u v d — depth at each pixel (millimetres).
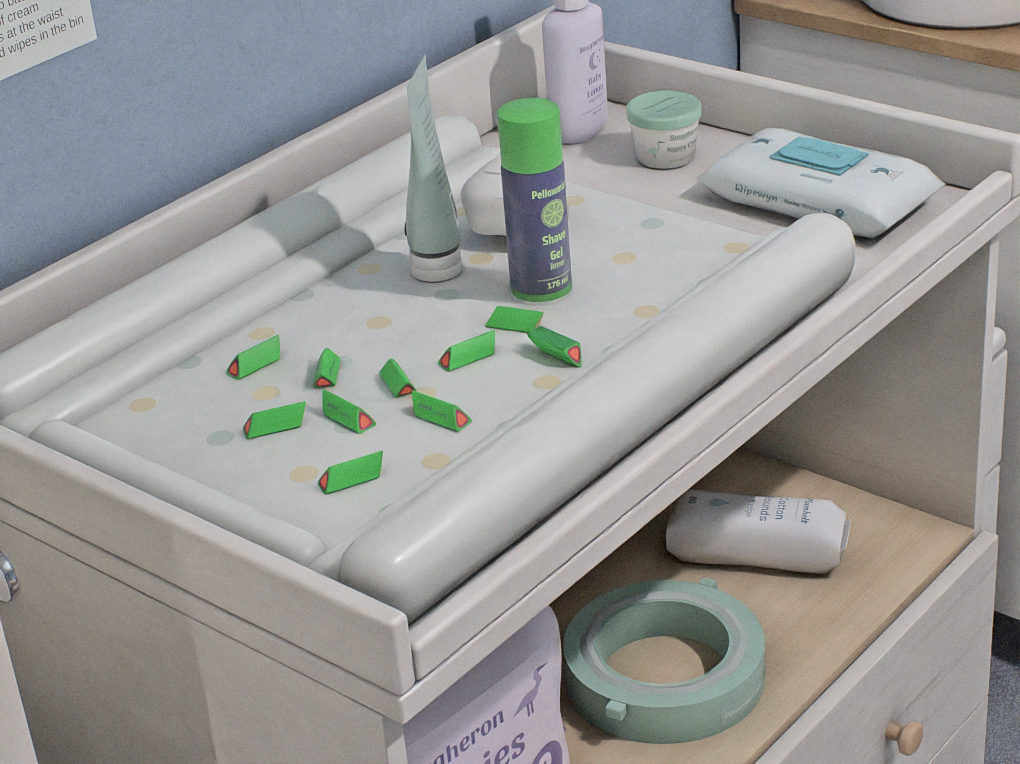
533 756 1646
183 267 1660
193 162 1751
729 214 1817
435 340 1614
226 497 1402
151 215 1697
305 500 1429
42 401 1541
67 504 1433
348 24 1856
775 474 2109
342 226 1765
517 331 1617
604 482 1407
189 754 1485
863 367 1998
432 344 1609
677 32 2287
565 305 1648
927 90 2248
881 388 1995
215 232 1748
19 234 1622
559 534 1360
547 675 1627
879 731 1904
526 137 1574
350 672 1294
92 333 1584
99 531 1420
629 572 1980
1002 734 2467
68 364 1564
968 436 1951
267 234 1711
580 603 1943
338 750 1343
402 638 1248
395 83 1930
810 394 2060
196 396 1566
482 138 2003
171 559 1372
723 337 1528
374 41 1890
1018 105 2181
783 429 2107
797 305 1602
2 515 1507
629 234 1750
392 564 1291
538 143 1578
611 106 2048
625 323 1615
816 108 1891
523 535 1410
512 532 1372
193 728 1463
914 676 1934
